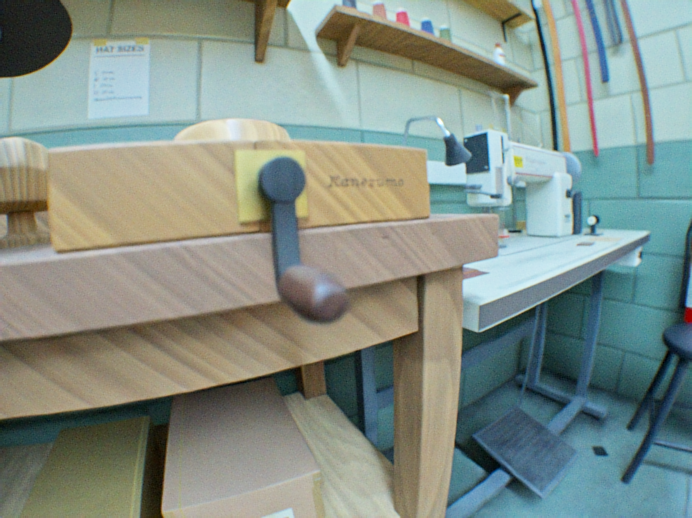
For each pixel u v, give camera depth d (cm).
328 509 40.2
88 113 52.3
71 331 12.9
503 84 111.9
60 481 29.3
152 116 59.8
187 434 42.9
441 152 102.6
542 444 77.8
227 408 51.2
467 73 103.4
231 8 65.0
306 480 35.8
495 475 73.8
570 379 127.6
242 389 58.1
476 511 69.5
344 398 90.3
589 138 112.6
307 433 60.0
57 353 15.9
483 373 125.7
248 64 69.2
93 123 53.4
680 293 78.5
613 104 100.1
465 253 26.9
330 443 56.7
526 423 86.9
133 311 14.6
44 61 23.3
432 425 32.8
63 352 16.1
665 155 85.5
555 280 42.8
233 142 17.0
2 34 16.5
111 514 26.6
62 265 12.6
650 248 95.1
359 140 86.5
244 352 22.8
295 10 73.3
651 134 86.1
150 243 15.3
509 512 66.7
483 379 126.3
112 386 17.9
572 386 121.7
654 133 87.7
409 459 34.8
